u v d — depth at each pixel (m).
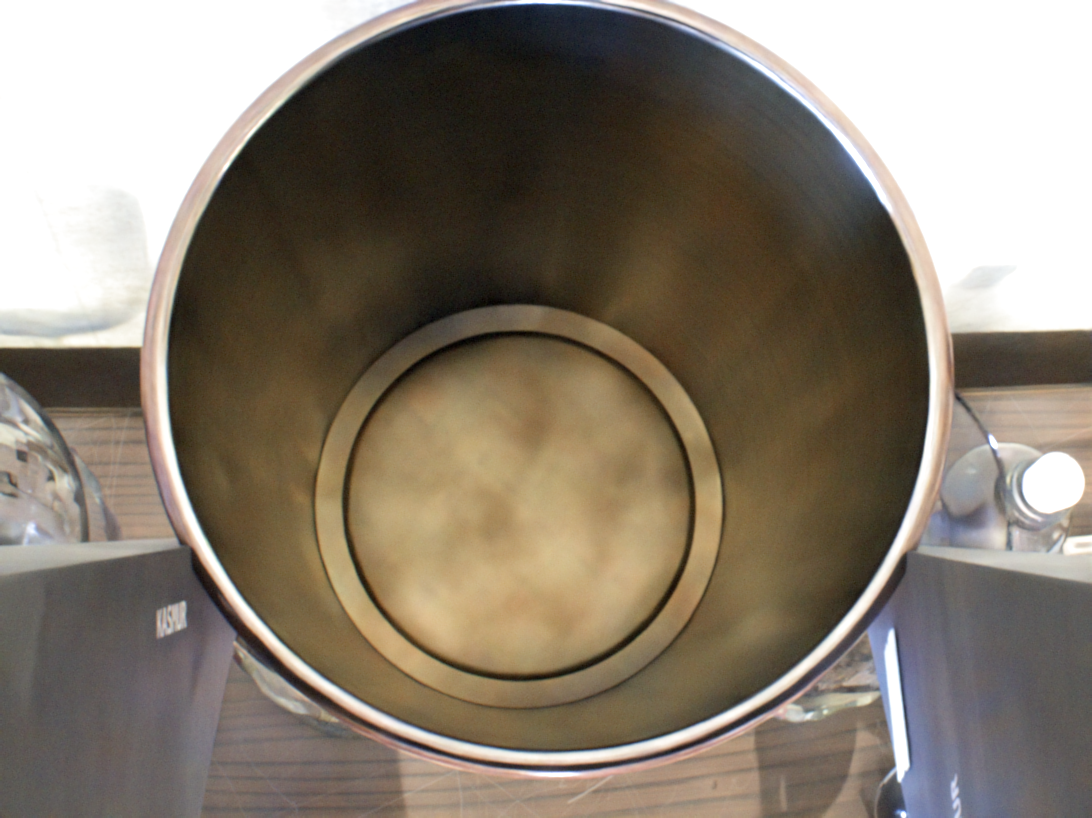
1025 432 0.570
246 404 0.206
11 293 0.464
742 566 0.253
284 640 0.161
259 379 0.213
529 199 0.239
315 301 0.227
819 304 0.214
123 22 0.326
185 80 0.353
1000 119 0.422
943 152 0.439
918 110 0.412
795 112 0.190
